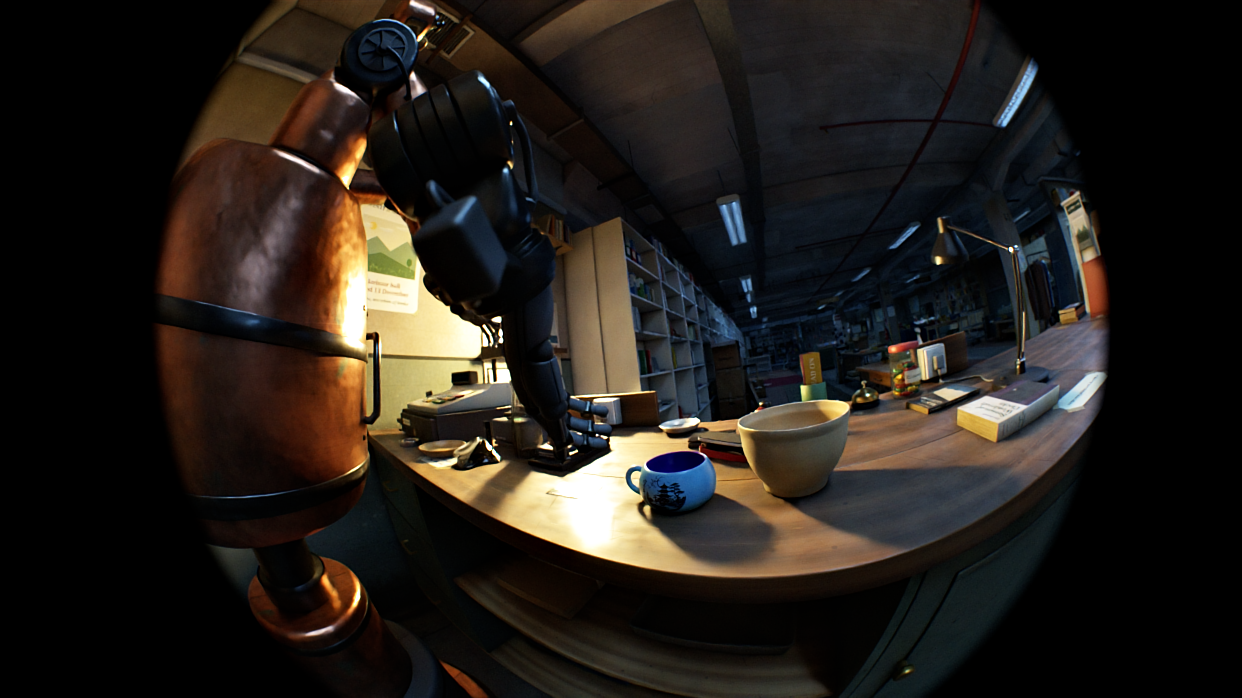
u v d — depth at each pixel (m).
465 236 0.057
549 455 0.556
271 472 0.055
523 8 0.887
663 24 1.159
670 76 1.652
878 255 6.209
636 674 0.217
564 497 0.381
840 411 0.301
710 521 0.266
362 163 0.822
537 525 0.288
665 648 0.285
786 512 0.239
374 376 0.236
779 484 0.272
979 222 2.279
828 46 1.063
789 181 3.130
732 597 0.154
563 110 1.518
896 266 6.651
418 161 0.086
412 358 1.086
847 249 5.191
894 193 2.474
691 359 3.419
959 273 5.499
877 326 11.919
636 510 0.325
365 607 0.093
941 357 0.425
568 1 0.895
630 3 0.836
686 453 0.384
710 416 3.954
